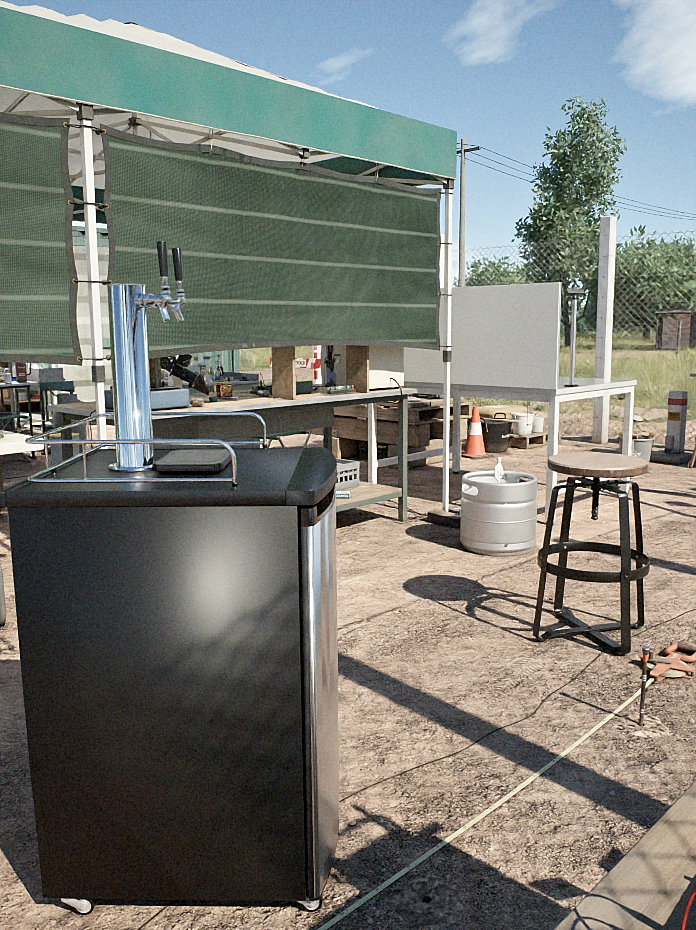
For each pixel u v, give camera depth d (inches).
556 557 158.51
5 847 70.01
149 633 57.35
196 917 61.58
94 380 121.72
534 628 116.17
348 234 158.95
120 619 57.20
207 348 137.11
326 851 62.43
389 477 245.10
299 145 144.04
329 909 62.42
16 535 56.25
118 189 121.55
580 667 107.04
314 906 61.90
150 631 57.32
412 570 150.90
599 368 307.60
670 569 149.79
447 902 62.89
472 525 160.90
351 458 281.43
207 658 57.62
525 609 129.24
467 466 263.33
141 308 62.63
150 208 126.24
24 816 74.62
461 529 165.22
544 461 271.86
